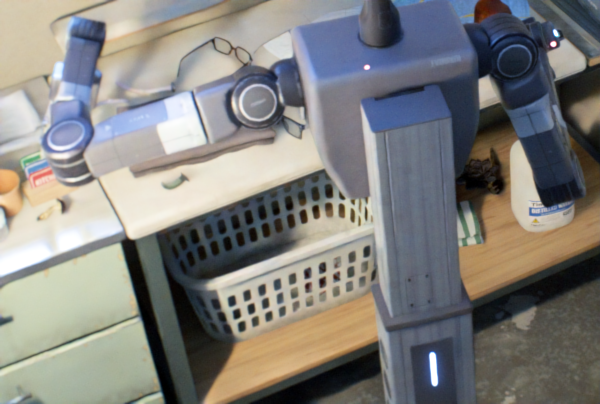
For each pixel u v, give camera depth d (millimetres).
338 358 3316
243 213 3510
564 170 2597
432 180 2303
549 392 3496
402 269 2402
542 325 3685
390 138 2227
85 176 2326
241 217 3512
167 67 3180
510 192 3738
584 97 3938
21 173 2840
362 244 3300
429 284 2442
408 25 2379
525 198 3543
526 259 3528
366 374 3570
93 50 2509
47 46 3159
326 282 3484
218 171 2873
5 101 3075
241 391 3205
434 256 2405
